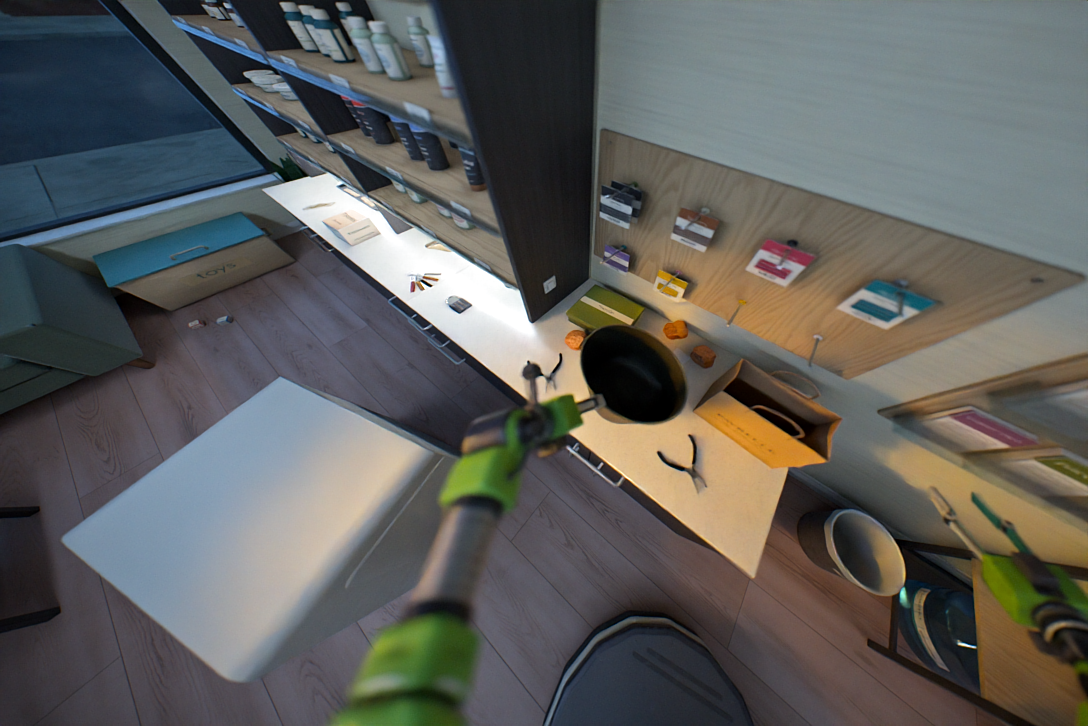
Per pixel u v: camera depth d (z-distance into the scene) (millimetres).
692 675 853
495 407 1544
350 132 1035
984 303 511
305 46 820
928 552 1081
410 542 863
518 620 1042
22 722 854
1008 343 546
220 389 1526
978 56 362
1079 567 752
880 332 657
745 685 974
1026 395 564
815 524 1173
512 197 657
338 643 985
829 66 441
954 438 710
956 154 427
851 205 534
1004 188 422
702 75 542
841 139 489
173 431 1383
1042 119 366
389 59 657
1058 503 689
